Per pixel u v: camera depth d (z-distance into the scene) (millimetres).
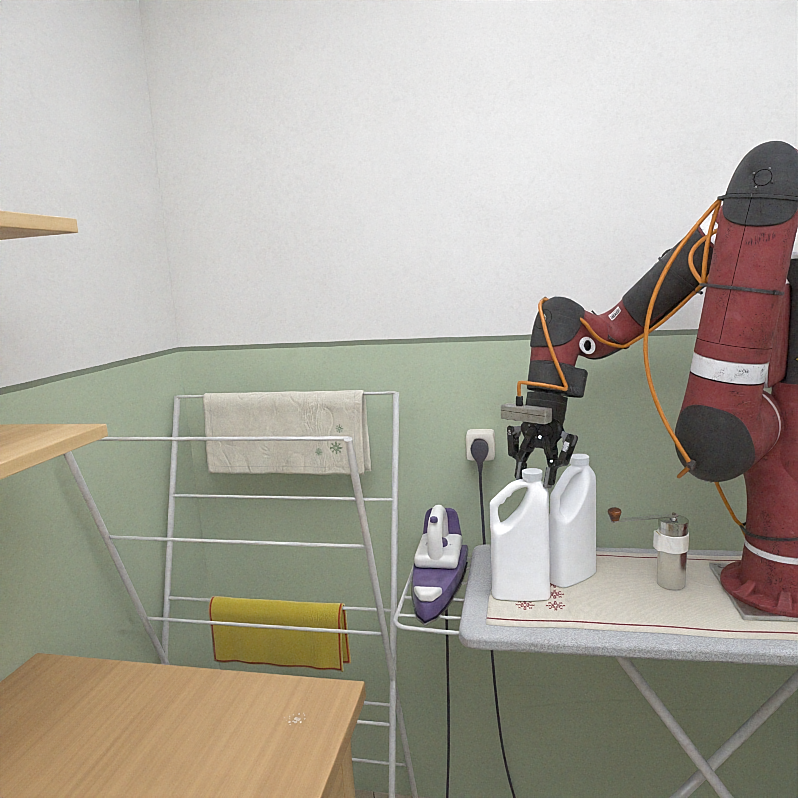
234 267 1477
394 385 1460
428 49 1296
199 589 1626
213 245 1476
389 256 1401
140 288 1393
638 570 1248
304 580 1614
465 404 1436
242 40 1365
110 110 1293
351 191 1387
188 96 1414
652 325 1157
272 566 1624
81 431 879
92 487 1226
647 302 1128
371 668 1629
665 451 1371
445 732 1626
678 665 1465
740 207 864
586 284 1331
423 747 1649
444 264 1381
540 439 1135
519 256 1346
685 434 971
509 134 1300
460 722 1611
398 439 1362
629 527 1421
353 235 1407
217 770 787
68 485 1161
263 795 744
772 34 1171
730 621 1049
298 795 741
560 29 1241
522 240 1338
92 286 1235
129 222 1356
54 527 1123
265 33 1353
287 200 1419
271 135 1396
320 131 1373
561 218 1314
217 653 1407
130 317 1356
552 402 1113
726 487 1361
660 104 1234
